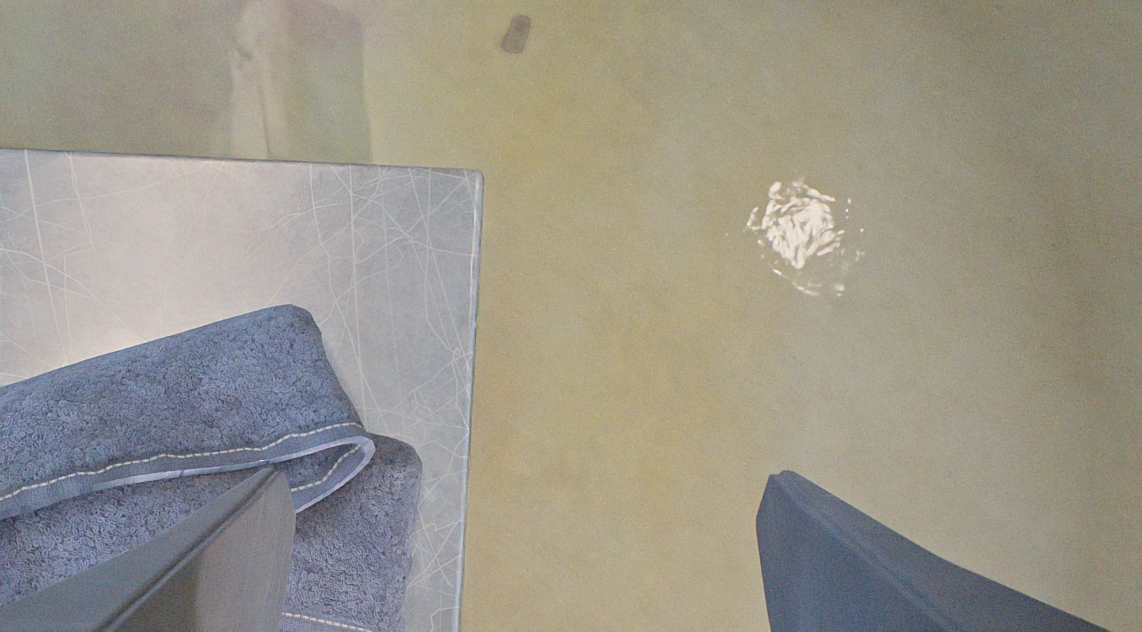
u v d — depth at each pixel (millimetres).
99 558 335
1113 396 1241
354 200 400
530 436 1269
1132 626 1210
